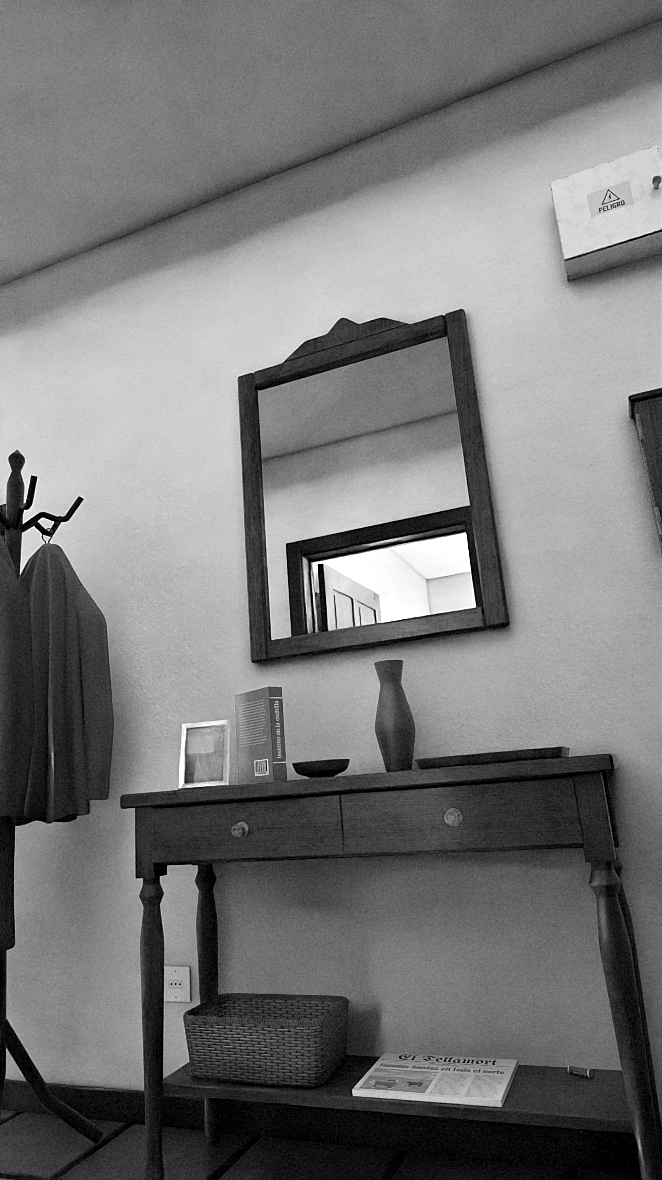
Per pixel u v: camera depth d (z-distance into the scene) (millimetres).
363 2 1868
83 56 1947
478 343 1968
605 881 1299
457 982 1646
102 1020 1956
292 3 1857
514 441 1870
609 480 1759
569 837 1333
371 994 1711
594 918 1571
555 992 1569
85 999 1989
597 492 1764
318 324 2180
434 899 1703
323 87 2087
